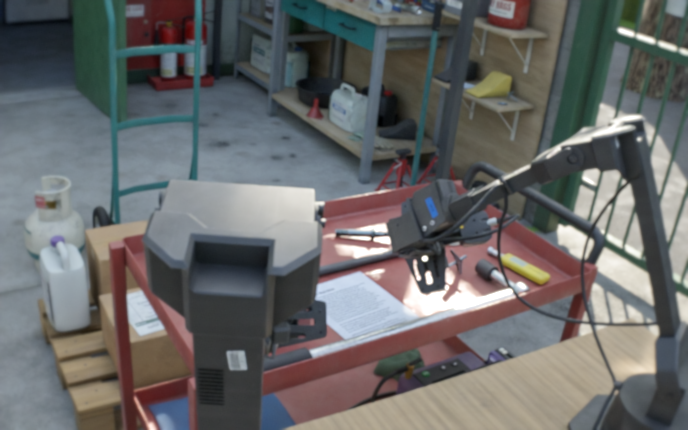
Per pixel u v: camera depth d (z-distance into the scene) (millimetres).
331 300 1209
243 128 4368
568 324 1383
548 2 3166
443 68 3881
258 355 400
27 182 3405
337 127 4075
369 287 1259
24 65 5187
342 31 3751
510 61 3440
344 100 4002
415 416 911
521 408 942
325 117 4212
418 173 3998
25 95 4573
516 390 976
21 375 2160
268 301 376
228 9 5135
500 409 937
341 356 1025
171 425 1378
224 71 5332
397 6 3580
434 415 916
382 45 3463
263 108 4749
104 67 4208
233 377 411
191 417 947
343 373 1595
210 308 377
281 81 4694
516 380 997
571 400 965
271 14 4813
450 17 3574
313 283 396
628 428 827
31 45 5728
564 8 3101
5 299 2515
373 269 1318
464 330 1160
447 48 3739
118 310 1268
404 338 1084
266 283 368
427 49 3971
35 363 2222
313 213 413
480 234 995
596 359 1058
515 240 1473
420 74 4062
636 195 774
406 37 3607
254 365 405
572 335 1382
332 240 1402
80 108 4432
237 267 389
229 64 5329
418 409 924
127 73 4927
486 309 1168
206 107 4660
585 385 998
